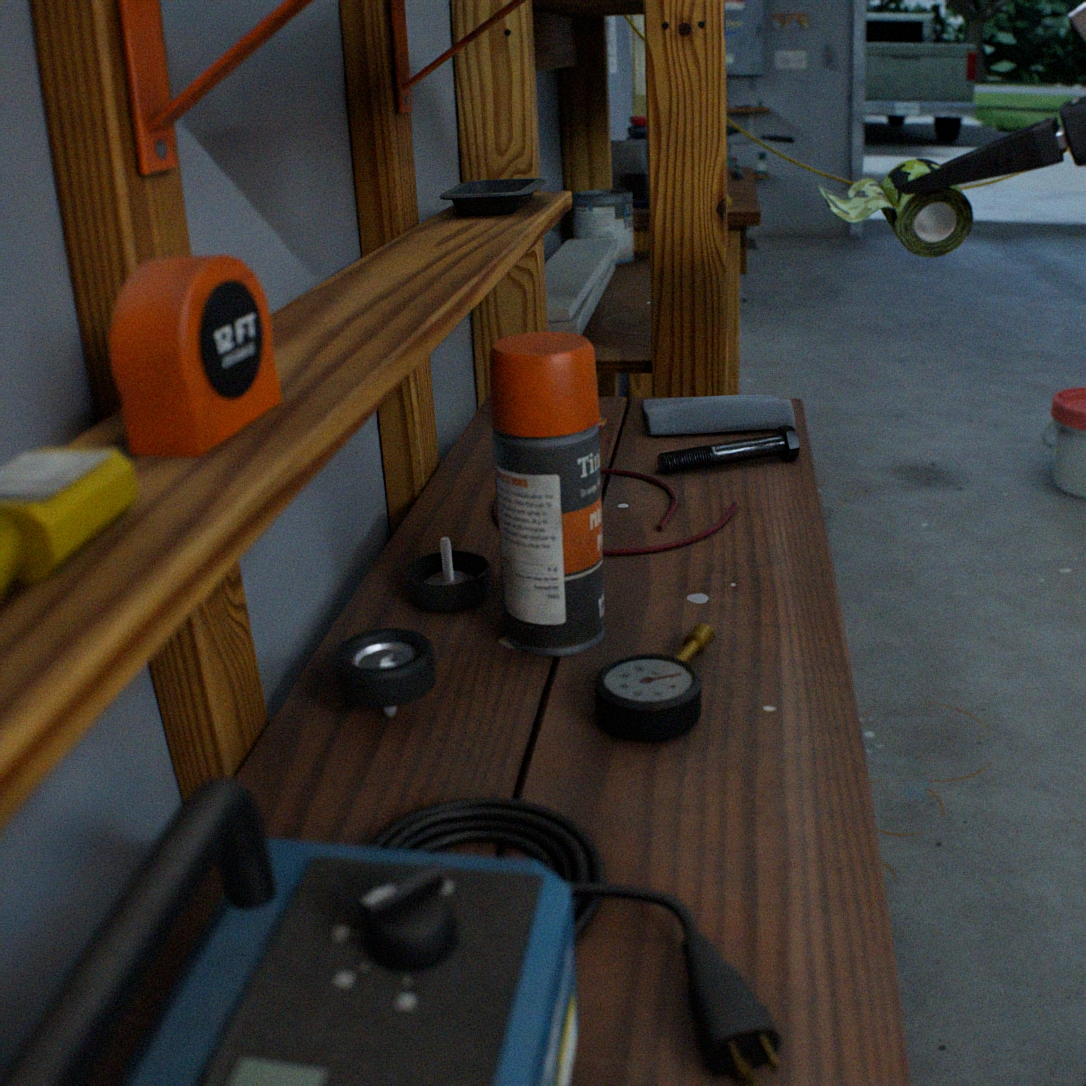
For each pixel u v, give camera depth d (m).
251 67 0.708
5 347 0.468
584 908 0.503
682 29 1.180
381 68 0.877
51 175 0.494
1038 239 7.462
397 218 0.930
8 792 0.248
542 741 0.645
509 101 1.243
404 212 0.942
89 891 0.541
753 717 0.656
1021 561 2.841
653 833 0.564
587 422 0.679
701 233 1.274
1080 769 2.016
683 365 1.344
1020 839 1.851
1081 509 3.131
